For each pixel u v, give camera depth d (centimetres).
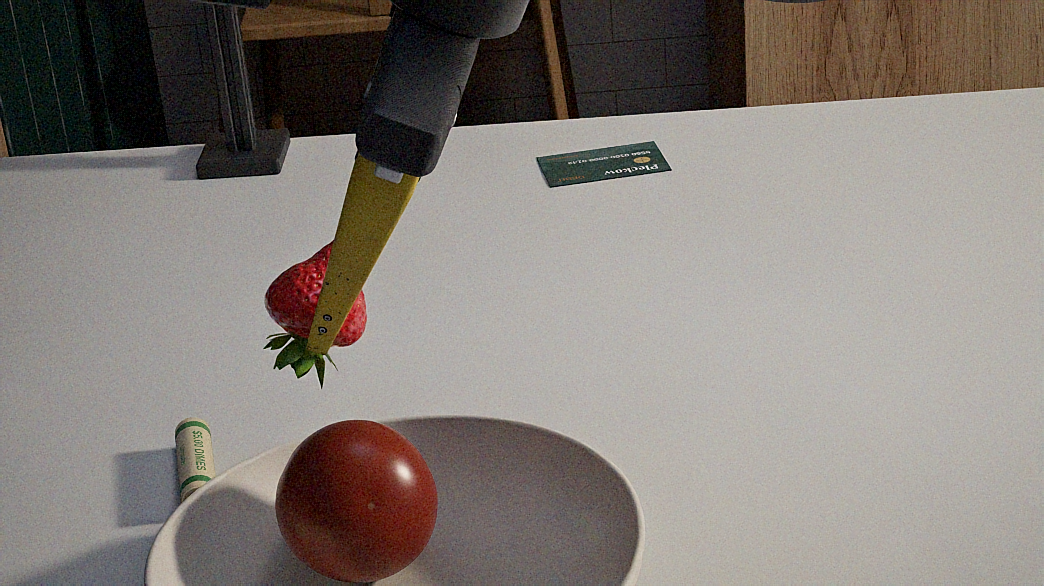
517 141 135.4
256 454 89.8
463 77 66.5
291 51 275.9
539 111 280.2
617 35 274.7
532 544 88.3
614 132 135.4
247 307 115.2
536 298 113.2
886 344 104.8
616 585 81.9
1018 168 124.3
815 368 103.0
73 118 227.5
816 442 96.3
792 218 120.2
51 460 100.8
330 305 73.2
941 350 103.7
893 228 117.8
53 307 117.3
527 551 88.1
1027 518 88.9
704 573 87.0
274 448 90.3
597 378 104.0
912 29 217.8
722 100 254.1
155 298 117.3
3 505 97.2
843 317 108.0
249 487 89.3
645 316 110.0
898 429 96.8
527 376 104.8
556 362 106.0
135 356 110.6
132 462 100.0
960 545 87.4
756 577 86.5
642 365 104.9
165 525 84.5
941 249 114.7
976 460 93.6
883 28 217.7
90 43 238.1
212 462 96.8
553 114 223.3
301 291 75.4
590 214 123.2
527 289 114.3
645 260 116.6
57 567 91.7
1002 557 86.3
